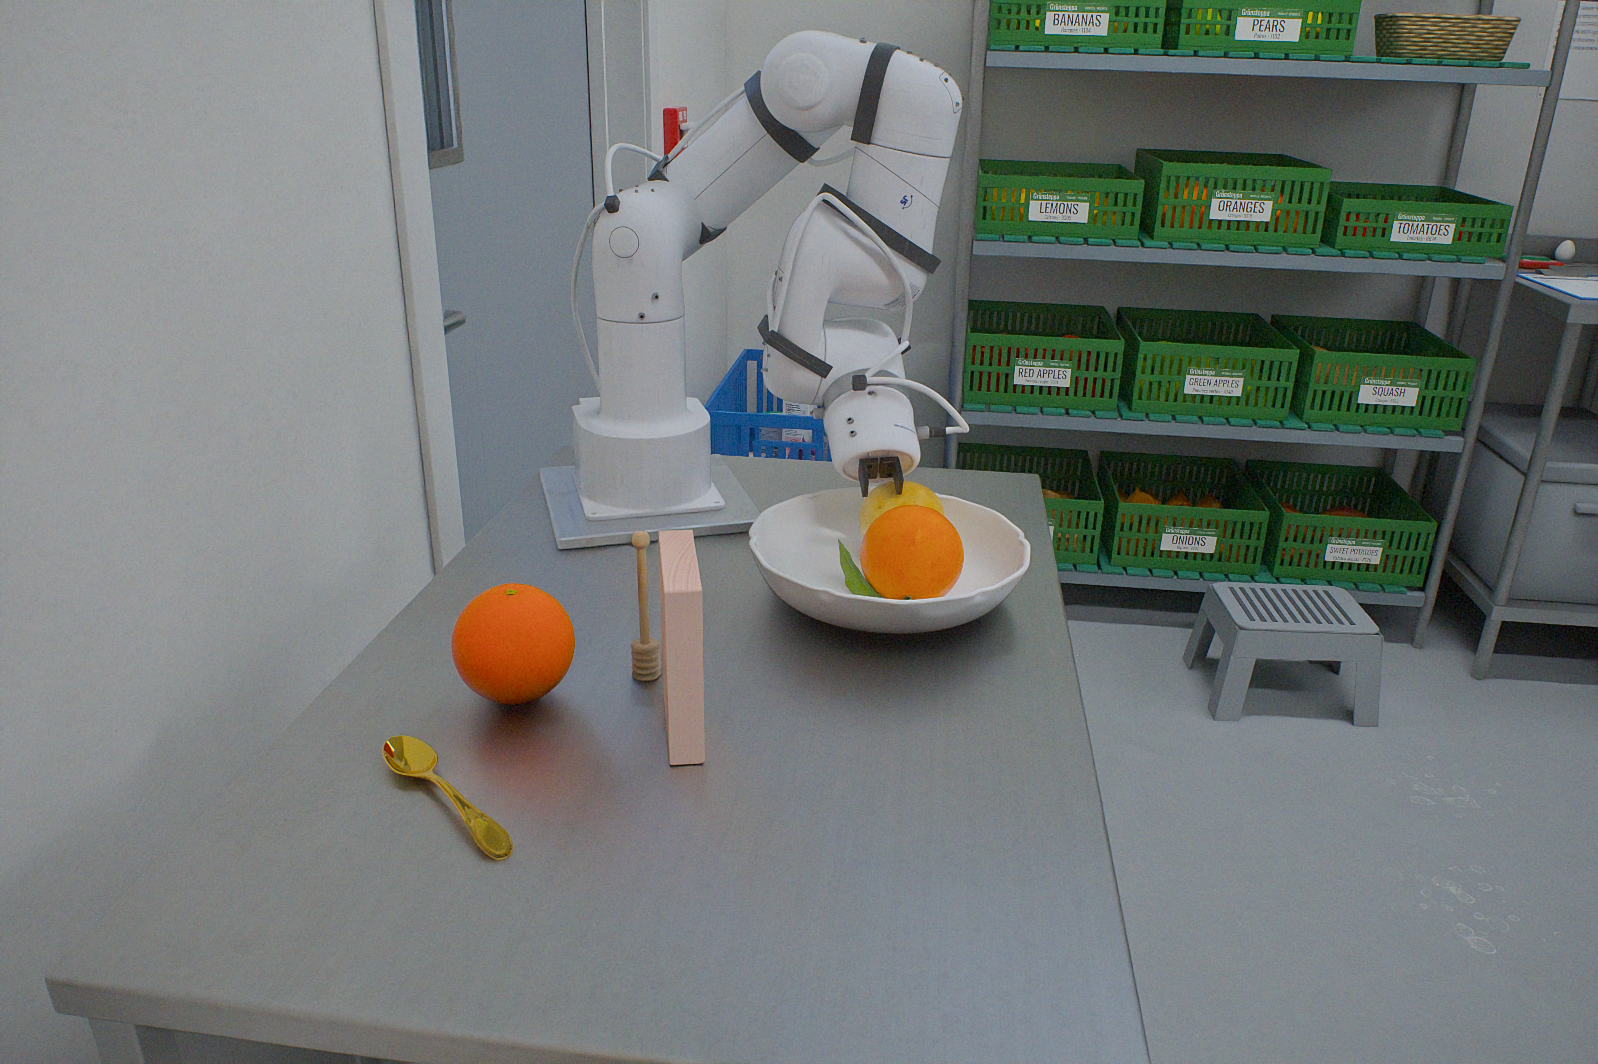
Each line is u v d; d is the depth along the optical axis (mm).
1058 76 2847
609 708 767
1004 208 2591
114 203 799
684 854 630
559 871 614
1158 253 2542
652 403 1033
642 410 1034
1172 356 2724
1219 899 1967
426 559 1356
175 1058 586
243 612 991
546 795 676
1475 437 2608
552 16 1949
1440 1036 1689
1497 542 2658
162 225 852
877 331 1005
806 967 553
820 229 937
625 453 1027
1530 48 2690
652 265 985
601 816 659
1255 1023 1711
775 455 3038
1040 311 3033
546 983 540
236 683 987
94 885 822
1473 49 2371
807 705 776
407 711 758
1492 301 2918
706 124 2750
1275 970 1813
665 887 605
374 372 1198
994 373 2713
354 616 1190
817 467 1215
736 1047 508
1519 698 2607
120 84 796
